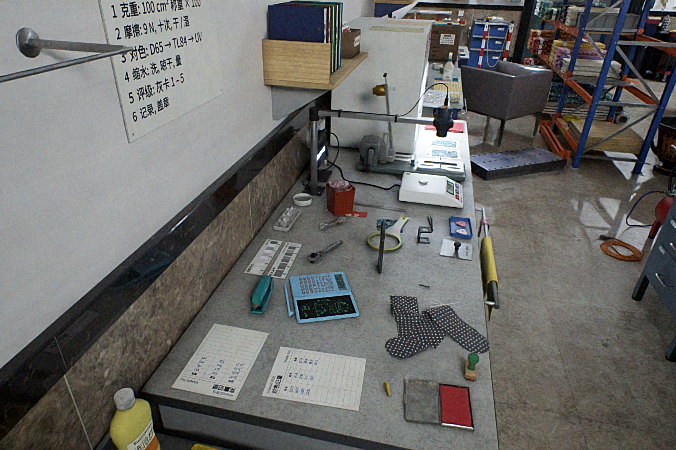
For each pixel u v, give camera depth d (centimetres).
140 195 93.1
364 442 89.4
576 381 206.2
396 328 116.9
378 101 216.6
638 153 421.3
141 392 97.6
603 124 458.5
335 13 154.3
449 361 107.5
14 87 62.4
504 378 206.4
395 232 157.9
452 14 853.0
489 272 146.6
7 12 60.1
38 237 69.5
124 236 89.8
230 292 127.8
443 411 94.2
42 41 62.6
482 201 365.5
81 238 78.4
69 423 78.8
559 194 381.1
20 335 68.7
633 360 218.6
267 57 146.7
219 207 123.3
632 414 191.7
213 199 119.2
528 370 211.0
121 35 81.0
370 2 339.1
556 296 260.1
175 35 97.2
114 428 79.1
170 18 94.7
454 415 93.4
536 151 442.6
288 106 160.2
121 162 86.0
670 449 178.2
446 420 92.3
